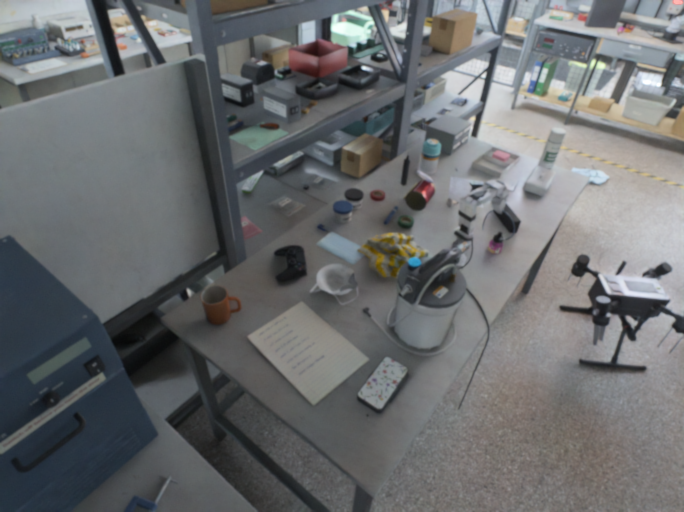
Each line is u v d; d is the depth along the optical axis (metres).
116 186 1.081
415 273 1.099
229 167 1.439
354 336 1.294
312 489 1.698
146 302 1.297
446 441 1.864
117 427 0.834
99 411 0.778
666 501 1.713
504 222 1.733
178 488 0.885
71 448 0.762
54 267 1.044
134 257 1.219
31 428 0.677
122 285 1.228
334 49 2.263
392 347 1.270
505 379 2.108
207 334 1.278
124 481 0.890
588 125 4.380
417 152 2.169
